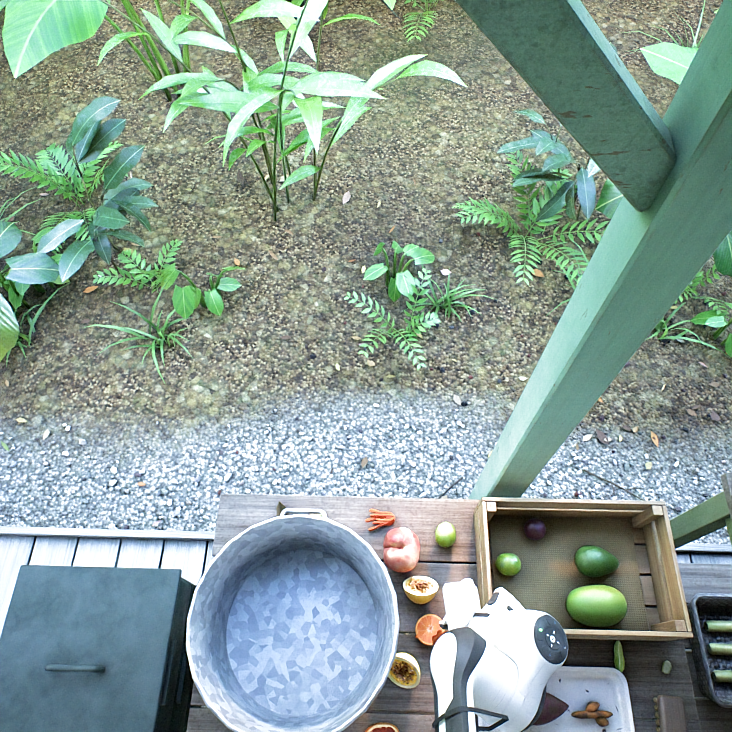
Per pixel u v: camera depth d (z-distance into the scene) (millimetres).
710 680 1488
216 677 1160
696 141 543
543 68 496
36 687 1181
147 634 1224
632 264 687
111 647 1214
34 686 1181
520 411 1197
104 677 1188
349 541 1239
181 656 1316
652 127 548
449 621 1134
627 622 1291
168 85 2115
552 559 1354
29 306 2668
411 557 1300
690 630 1178
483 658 885
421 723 1218
